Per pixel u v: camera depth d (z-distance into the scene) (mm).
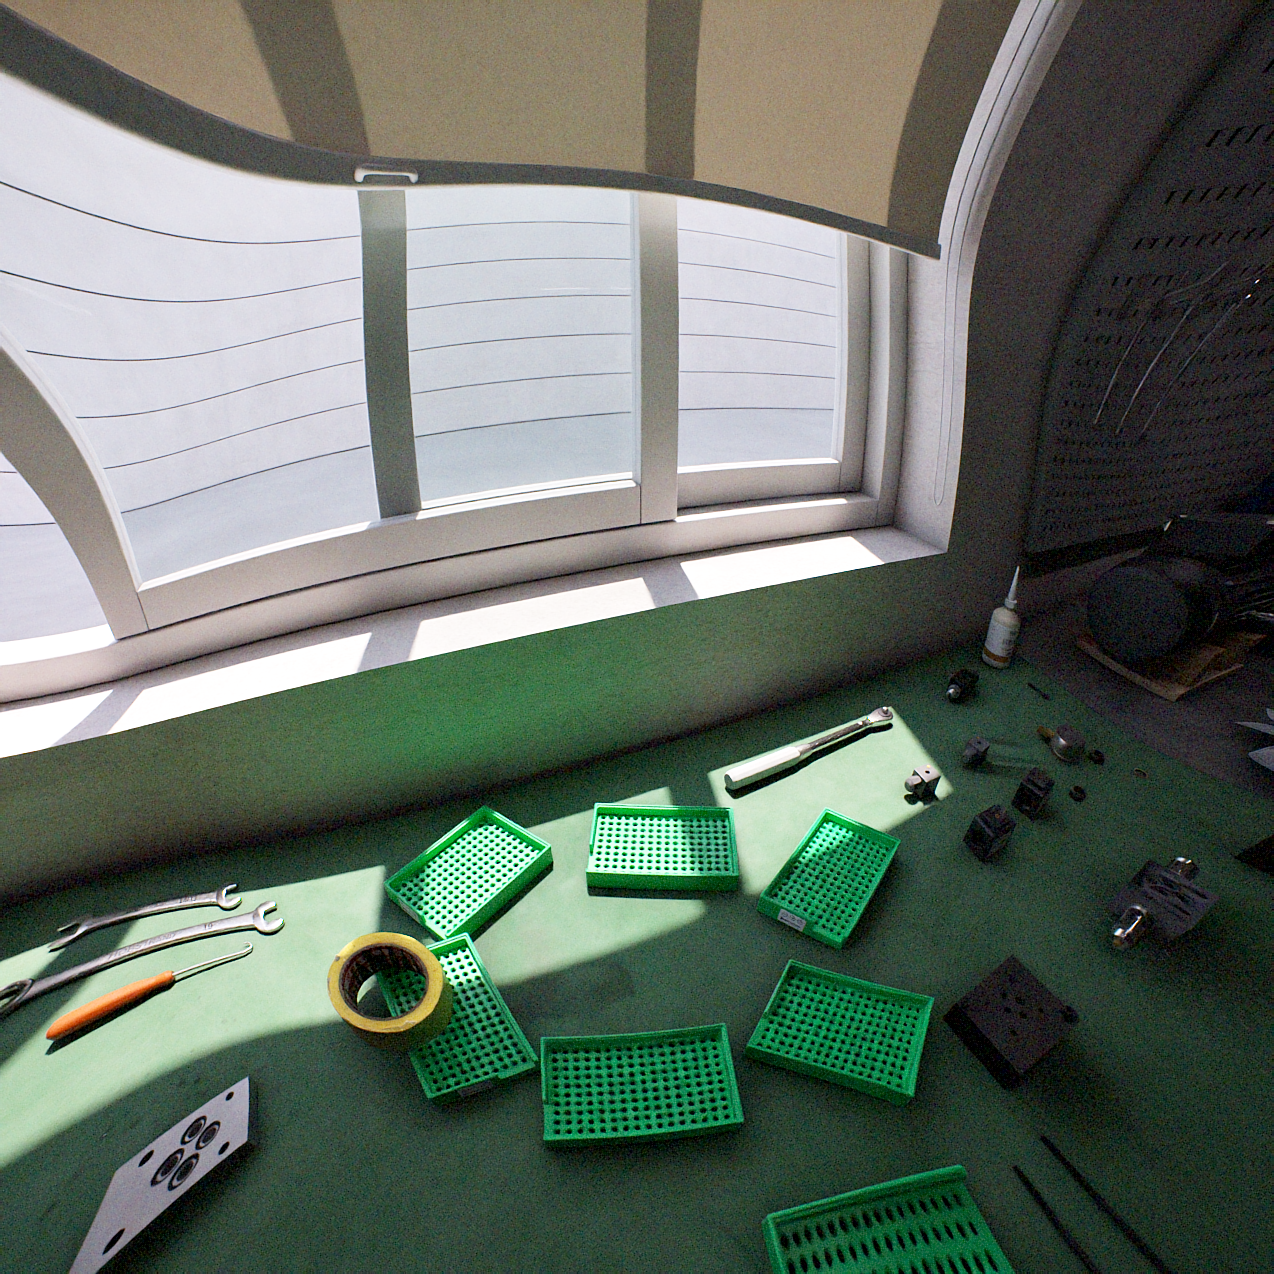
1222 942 475
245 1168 340
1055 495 955
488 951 530
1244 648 859
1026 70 582
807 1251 296
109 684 576
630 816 673
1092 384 855
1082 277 748
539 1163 344
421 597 729
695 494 867
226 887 549
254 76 362
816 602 821
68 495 481
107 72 342
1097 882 529
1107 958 455
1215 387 1036
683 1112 374
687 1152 351
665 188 503
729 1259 300
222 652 640
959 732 799
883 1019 428
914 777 687
